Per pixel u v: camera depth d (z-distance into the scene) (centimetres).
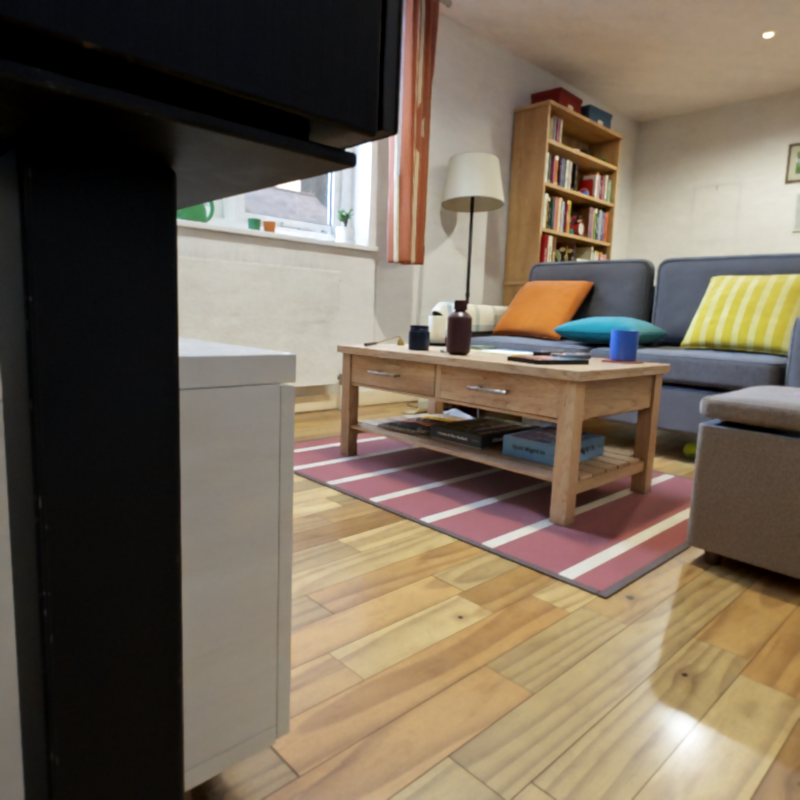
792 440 118.7
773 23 341.6
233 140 17.4
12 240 19.2
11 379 20.9
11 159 18.6
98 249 19.7
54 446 19.6
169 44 14.8
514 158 402.9
